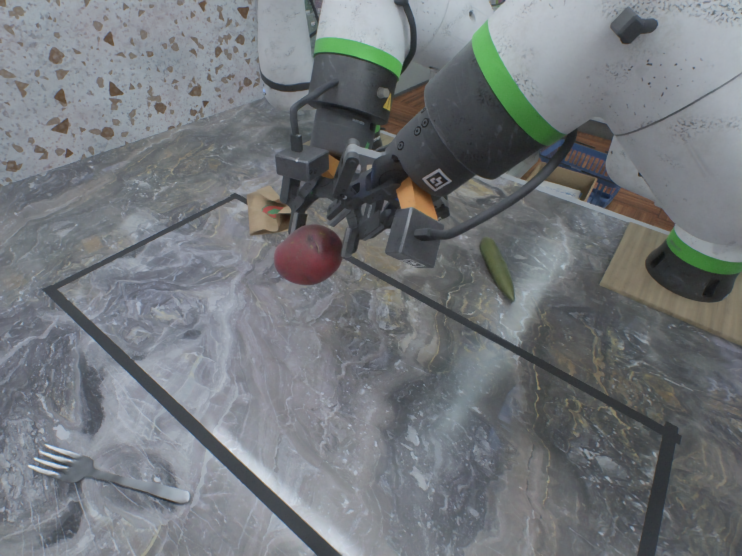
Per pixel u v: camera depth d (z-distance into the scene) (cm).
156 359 64.2
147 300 73.3
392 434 57.0
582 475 54.0
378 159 36.5
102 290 74.6
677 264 78.0
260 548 46.3
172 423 56.7
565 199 106.3
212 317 71.1
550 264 86.0
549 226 96.3
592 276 83.8
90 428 55.6
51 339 66.1
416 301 76.2
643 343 71.2
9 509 48.1
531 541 48.1
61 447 53.6
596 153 244.5
